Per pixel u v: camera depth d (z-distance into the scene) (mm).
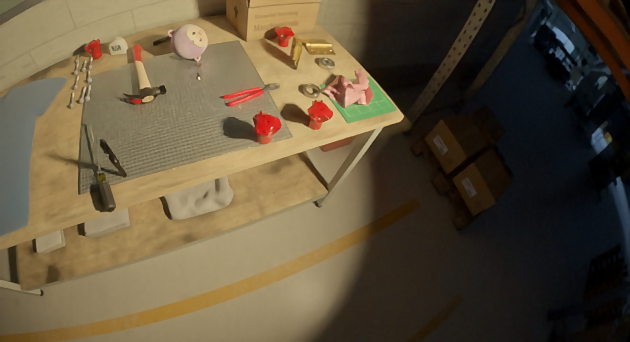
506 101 2515
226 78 797
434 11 1342
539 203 1661
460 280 1318
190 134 684
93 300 1195
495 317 1142
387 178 1680
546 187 1789
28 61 764
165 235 1196
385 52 1651
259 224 1486
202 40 758
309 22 924
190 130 690
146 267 1324
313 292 1309
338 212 1543
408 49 1692
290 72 830
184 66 822
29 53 738
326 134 709
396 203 1590
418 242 1458
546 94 3387
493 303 1202
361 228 1497
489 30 1700
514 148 2020
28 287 972
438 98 2204
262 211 1283
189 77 794
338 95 777
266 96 766
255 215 1272
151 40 905
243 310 1251
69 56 869
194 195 1284
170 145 665
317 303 1280
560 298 1064
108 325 1138
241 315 1237
